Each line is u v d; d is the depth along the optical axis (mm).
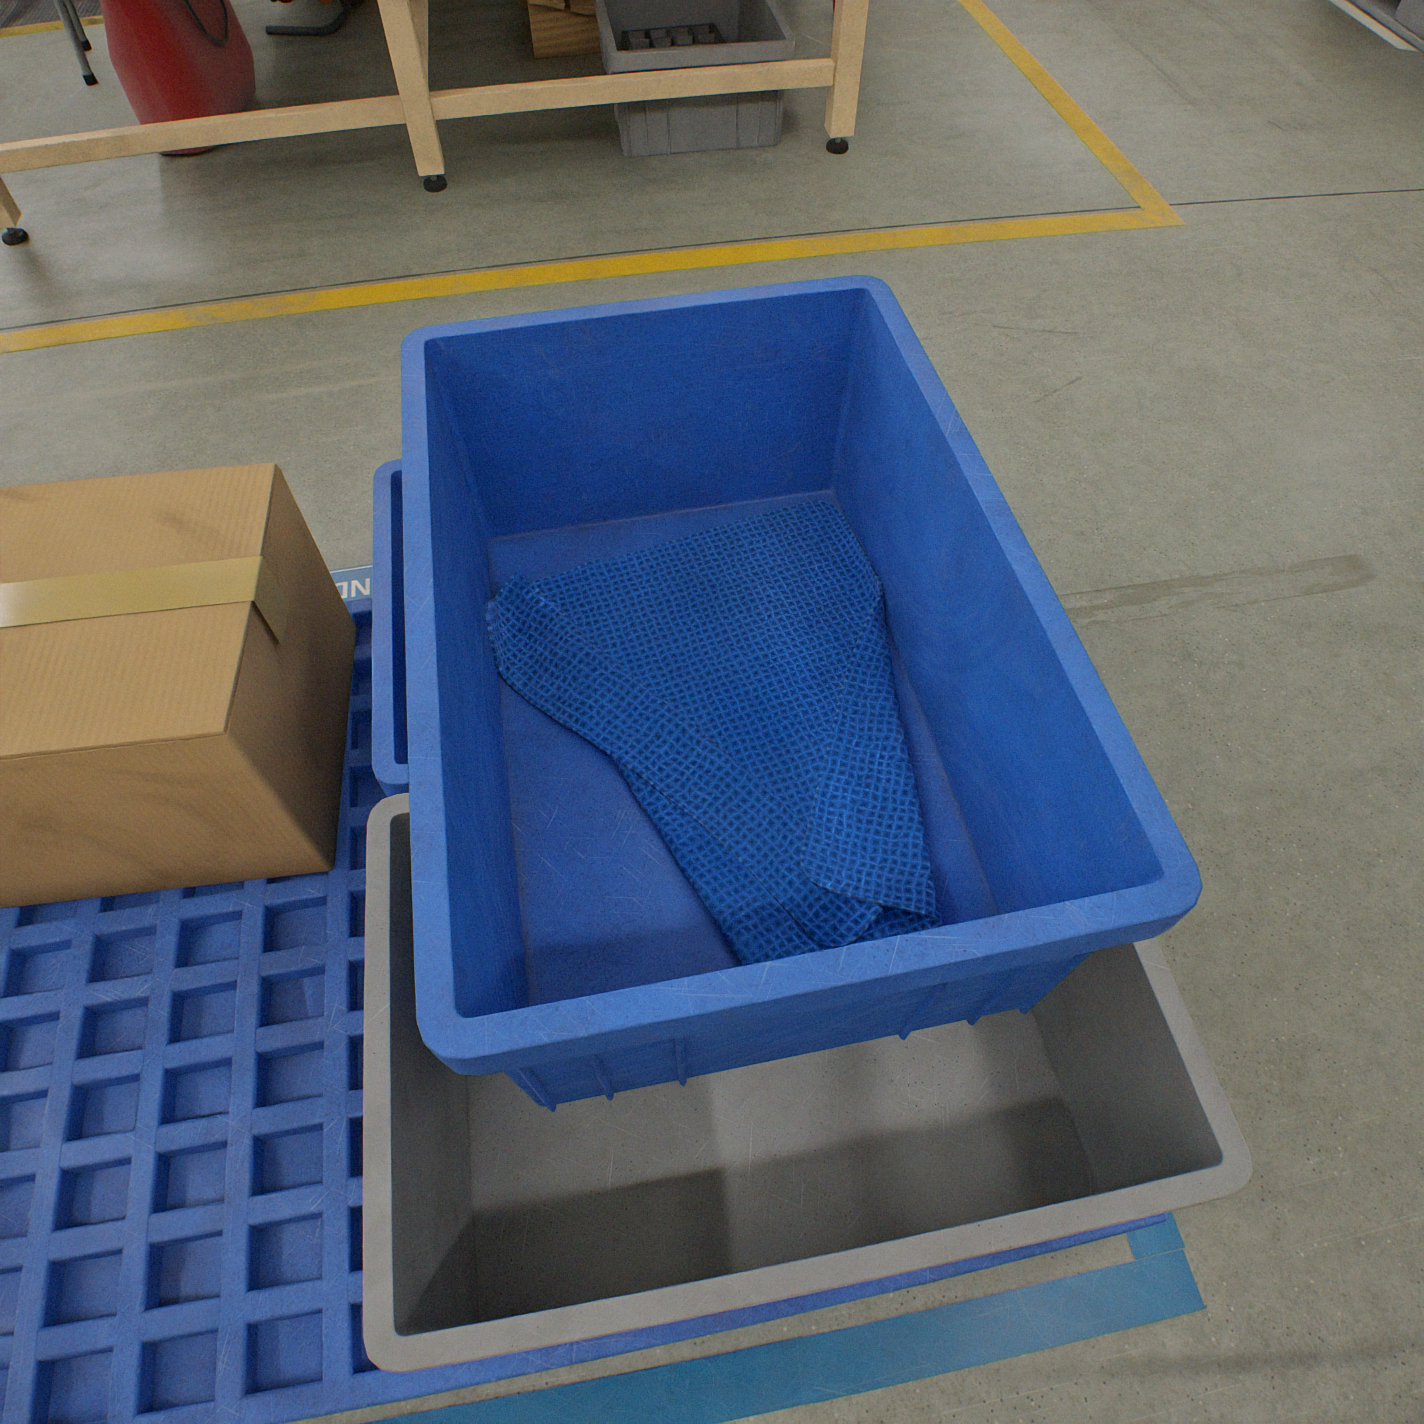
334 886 861
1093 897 427
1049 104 2043
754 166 1876
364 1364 672
